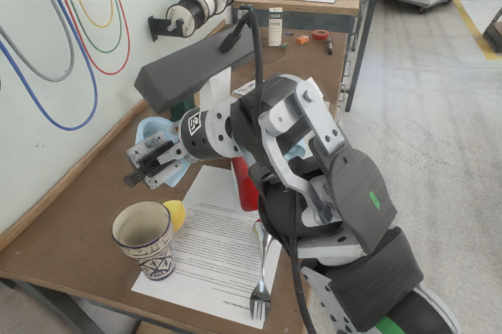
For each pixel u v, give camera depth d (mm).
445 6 4194
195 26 846
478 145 2092
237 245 531
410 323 250
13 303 623
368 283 230
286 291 471
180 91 228
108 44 701
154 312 453
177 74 231
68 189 641
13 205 549
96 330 794
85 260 518
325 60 1062
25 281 527
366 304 231
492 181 1848
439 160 1993
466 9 4030
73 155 659
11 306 621
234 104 244
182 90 229
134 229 463
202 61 248
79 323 726
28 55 529
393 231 250
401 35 3559
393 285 240
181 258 516
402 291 252
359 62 2145
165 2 893
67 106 621
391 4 4408
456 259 1482
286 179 210
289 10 1402
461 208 1704
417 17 3973
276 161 209
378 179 242
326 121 225
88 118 612
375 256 233
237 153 289
